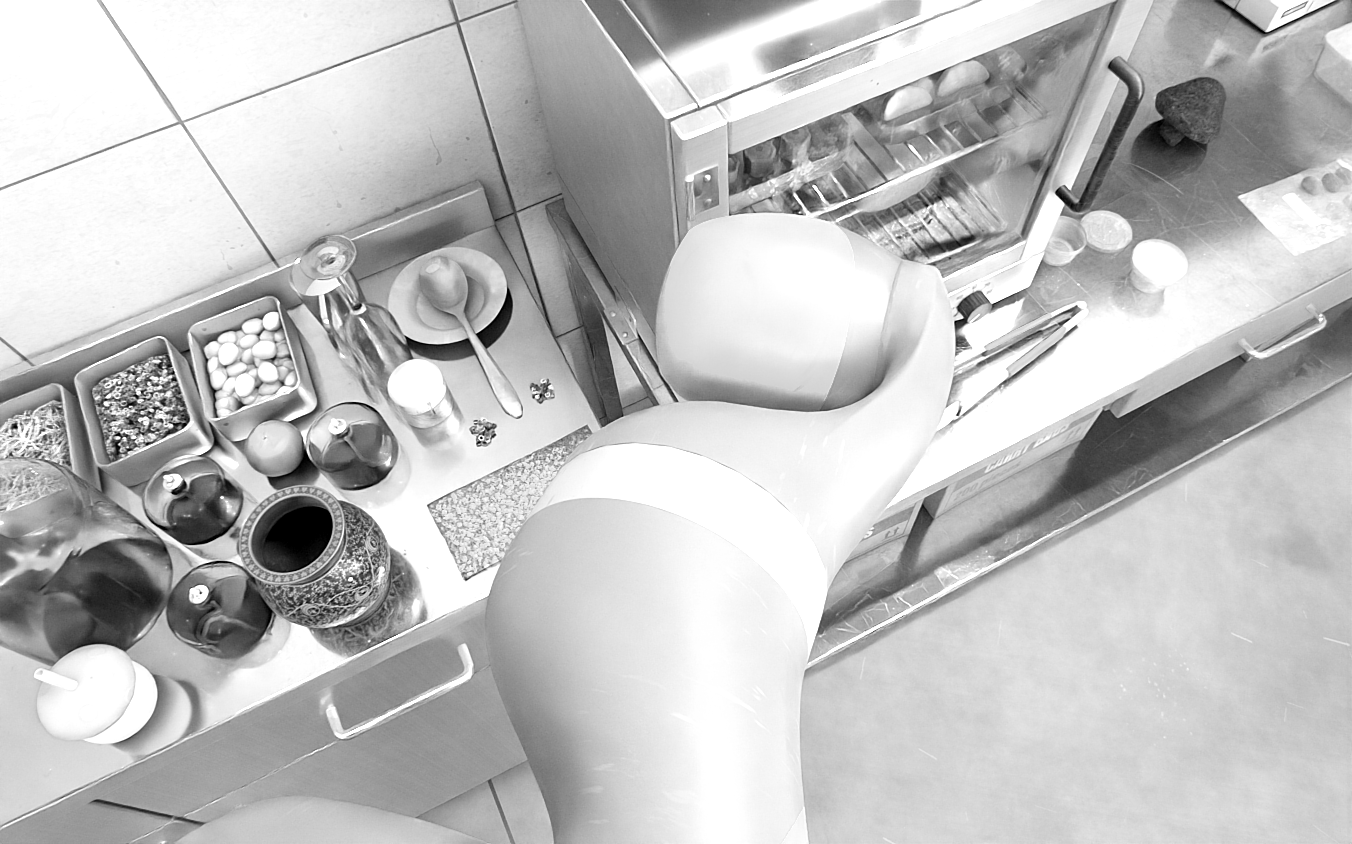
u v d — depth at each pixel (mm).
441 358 1121
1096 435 1796
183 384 1063
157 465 1045
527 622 342
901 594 1660
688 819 283
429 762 1366
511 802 1696
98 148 920
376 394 1100
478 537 991
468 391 1095
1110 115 1291
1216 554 1856
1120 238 1183
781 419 404
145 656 956
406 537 1007
